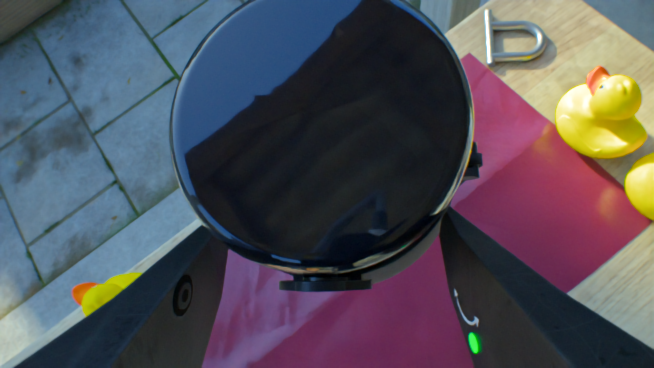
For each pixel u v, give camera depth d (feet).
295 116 0.271
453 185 0.257
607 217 1.330
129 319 0.248
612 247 1.300
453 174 0.256
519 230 1.359
